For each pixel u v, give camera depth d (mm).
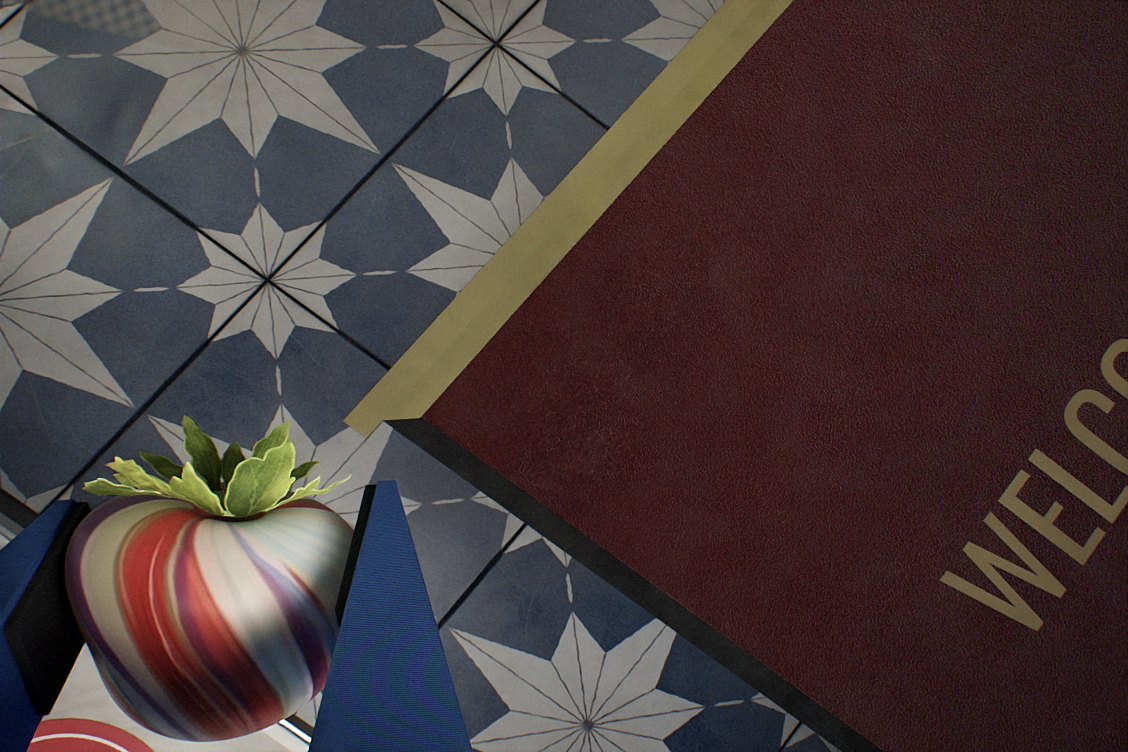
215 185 1113
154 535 190
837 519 1192
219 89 1125
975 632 1208
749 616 1161
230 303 1103
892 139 1258
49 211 1080
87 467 1061
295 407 1103
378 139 1150
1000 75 1294
